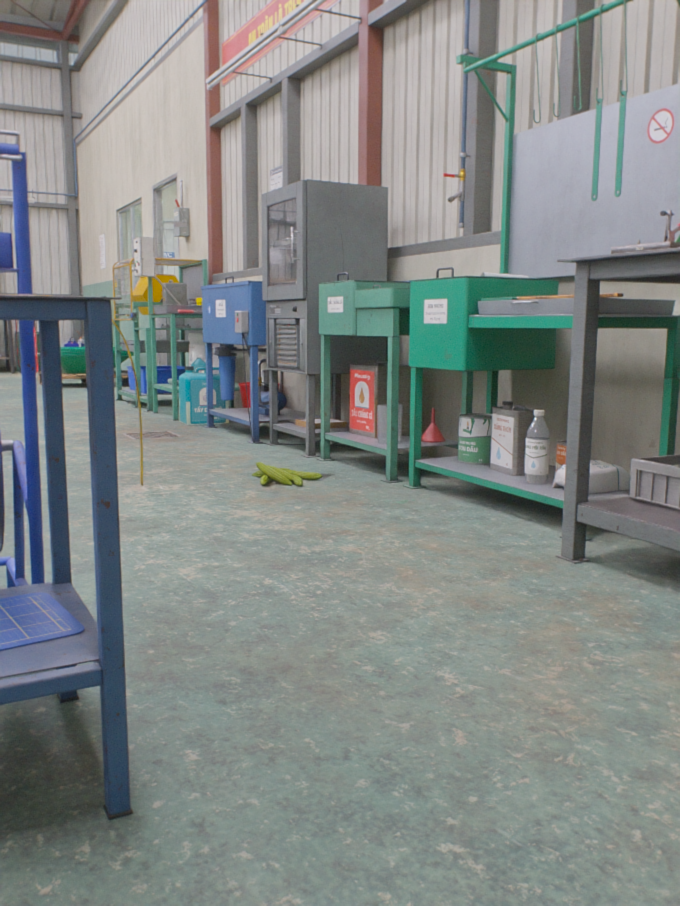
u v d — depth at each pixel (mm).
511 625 1833
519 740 1325
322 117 5143
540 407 3409
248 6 6045
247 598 2004
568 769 1239
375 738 1329
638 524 2109
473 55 3633
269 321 4443
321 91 5148
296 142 5423
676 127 2666
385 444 3635
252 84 6081
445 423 4022
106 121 9768
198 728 1358
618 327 2847
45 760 1257
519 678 1558
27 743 1307
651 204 2775
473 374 3796
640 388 2937
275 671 1583
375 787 1188
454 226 4010
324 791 1177
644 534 2094
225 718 1393
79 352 8521
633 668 1606
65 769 1231
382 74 4508
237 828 1090
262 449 4391
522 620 1864
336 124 4989
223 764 1248
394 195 4471
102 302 1004
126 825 1095
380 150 4547
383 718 1396
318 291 4027
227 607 1939
